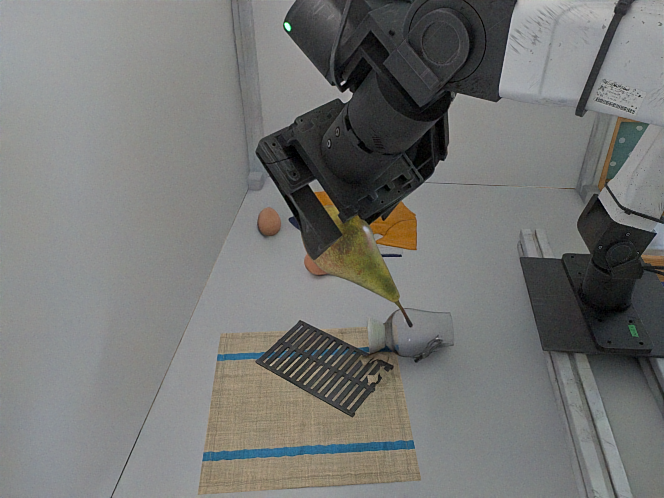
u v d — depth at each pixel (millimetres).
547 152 1102
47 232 483
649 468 641
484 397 727
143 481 639
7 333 437
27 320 462
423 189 1148
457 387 740
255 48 1037
